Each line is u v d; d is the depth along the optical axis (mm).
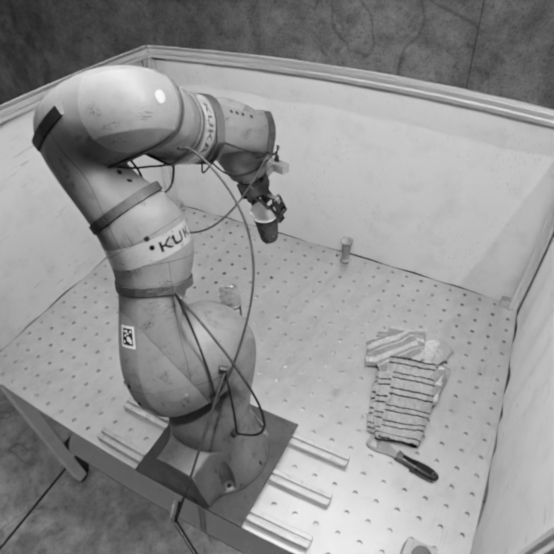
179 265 671
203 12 1398
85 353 1284
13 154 1135
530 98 1151
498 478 931
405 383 1157
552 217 1162
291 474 1023
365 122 1288
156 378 685
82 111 544
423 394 1136
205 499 901
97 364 1255
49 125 568
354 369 1250
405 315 1402
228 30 1406
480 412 1137
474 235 1355
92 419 1122
